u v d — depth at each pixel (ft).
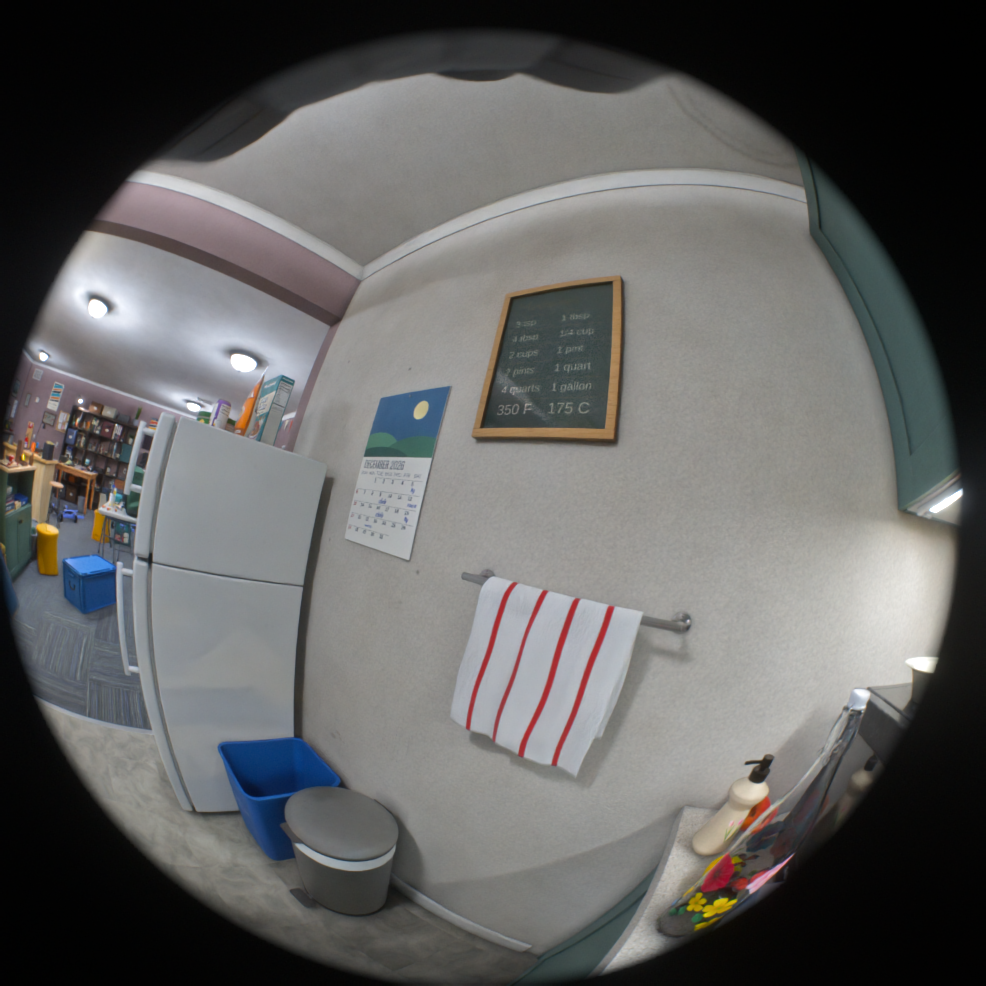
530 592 1.738
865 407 0.868
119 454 12.707
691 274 1.661
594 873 1.151
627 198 2.036
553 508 2.013
